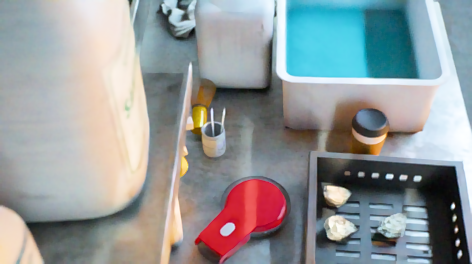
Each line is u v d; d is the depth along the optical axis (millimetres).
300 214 1127
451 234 1083
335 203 1106
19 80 423
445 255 1062
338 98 1178
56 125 457
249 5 1185
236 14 1185
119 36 458
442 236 1086
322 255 1067
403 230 1072
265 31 1208
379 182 1152
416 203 1132
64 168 494
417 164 1111
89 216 544
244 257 1072
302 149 1227
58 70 422
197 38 1240
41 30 412
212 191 1165
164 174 586
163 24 1487
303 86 1157
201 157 1219
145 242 539
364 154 1163
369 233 1093
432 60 1208
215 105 1309
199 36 1230
